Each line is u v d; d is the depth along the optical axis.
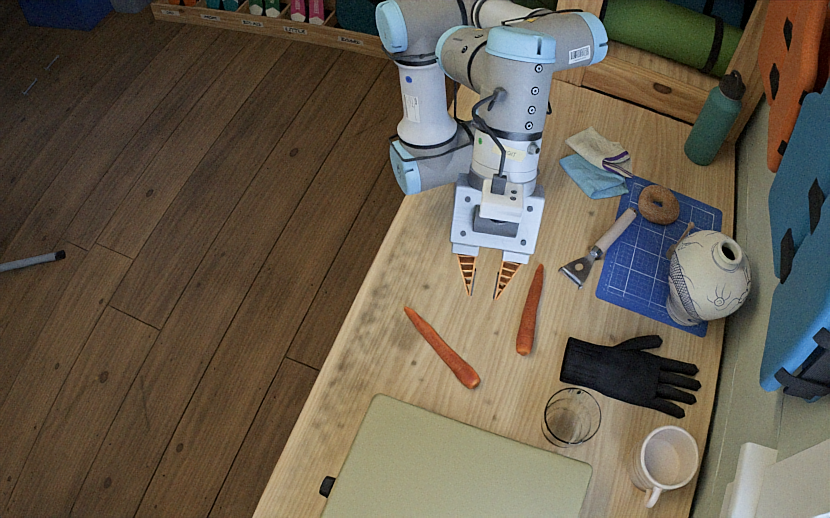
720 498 0.738
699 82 1.139
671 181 1.097
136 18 2.866
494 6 0.682
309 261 2.054
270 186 2.220
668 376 0.874
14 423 1.729
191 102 2.474
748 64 0.979
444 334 0.942
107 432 1.738
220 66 2.592
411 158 0.863
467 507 0.709
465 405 0.883
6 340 1.892
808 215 0.553
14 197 2.242
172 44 2.708
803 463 0.519
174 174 2.265
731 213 1.060
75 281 2.021
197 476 1.676
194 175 2.259
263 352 1.886
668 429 0.789
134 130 2.403
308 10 2.758
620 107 1.198
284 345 1.899
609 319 0.951
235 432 1.751
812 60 0.577
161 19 2.824
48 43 2.832
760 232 0.936
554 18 0.571
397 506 0.711
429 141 0.845
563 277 0.991
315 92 2.475
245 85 2.515
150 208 2.182
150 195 2.215
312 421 0.872
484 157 0.530
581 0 1.041
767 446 0.657
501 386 0.898
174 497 1.639
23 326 1.924
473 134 0.892
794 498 0.507
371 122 2.378
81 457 1.686
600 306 0.963
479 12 0.704
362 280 2.015
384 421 0.768
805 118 0.565
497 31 0.475
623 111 1.192
